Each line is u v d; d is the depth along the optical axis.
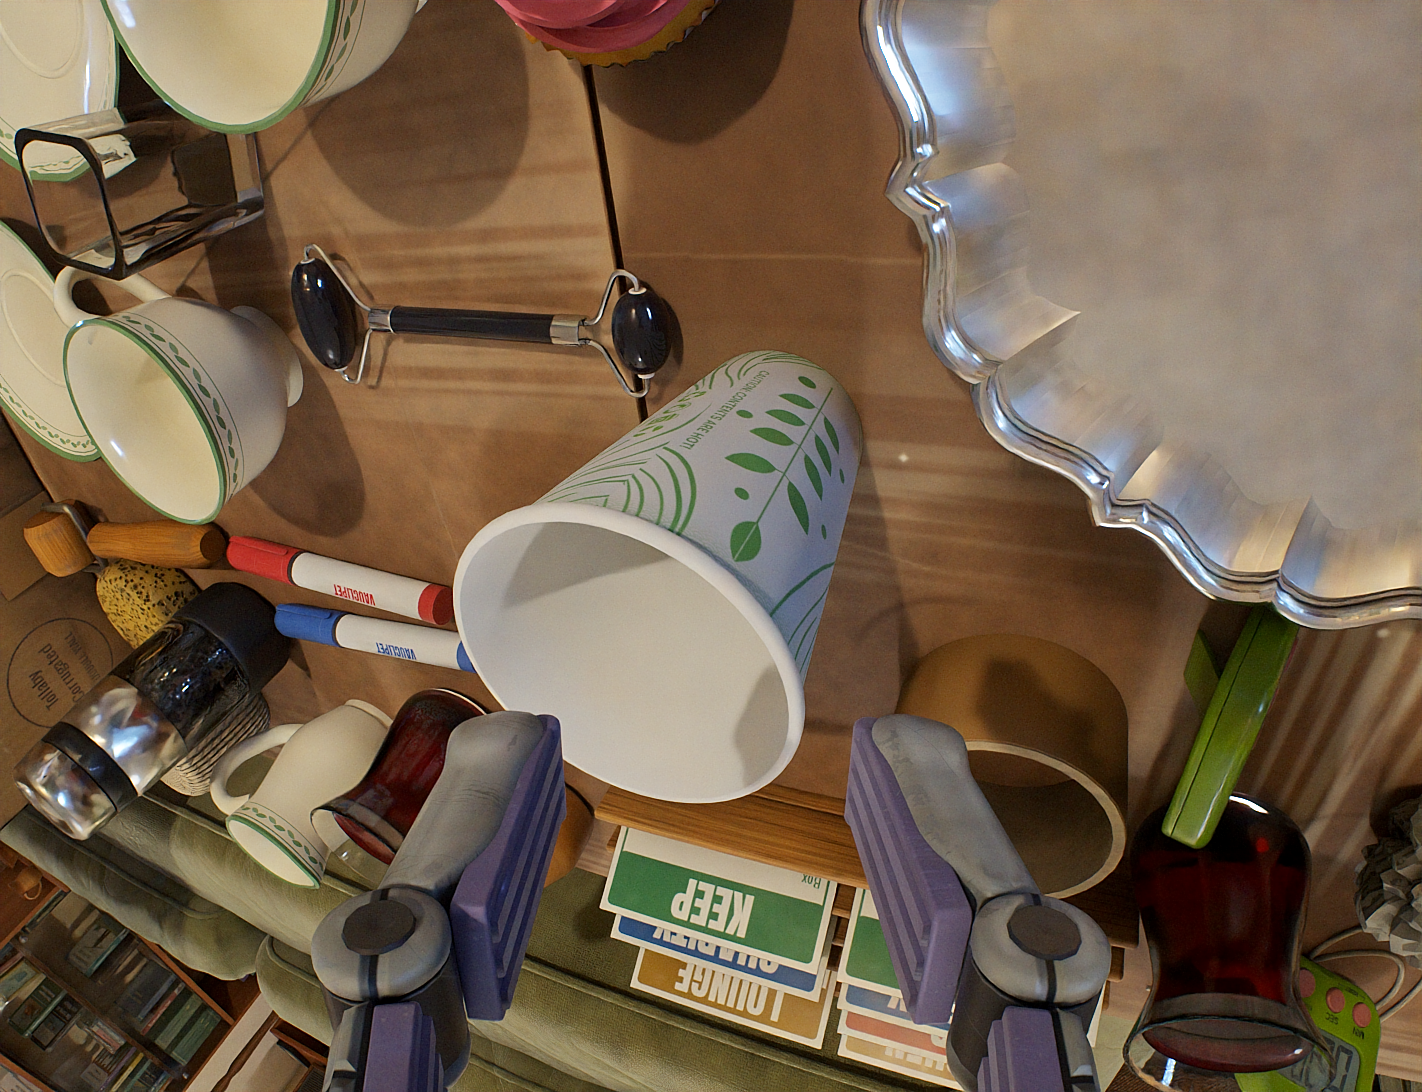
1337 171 0.138
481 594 0.181
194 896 0.719
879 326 0.214
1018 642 0.251
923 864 0.076
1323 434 0.168
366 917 0.066
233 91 0.190
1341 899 0.263
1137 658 0.242
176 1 0.184
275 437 0.294
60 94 0.264
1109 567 0.228
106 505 0.452
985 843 0.078
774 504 0.169
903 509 0.245
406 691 0.428
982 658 0.250
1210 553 0.190
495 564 0.180
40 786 0.328
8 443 0.448
